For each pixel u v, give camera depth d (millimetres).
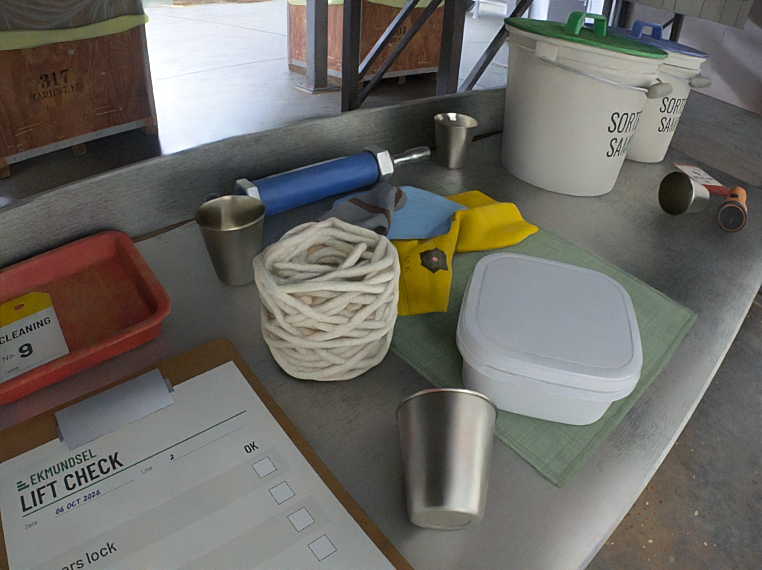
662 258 580
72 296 453
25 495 275
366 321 363
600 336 342
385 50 4349
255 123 3516
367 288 339
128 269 484
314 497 303
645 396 389
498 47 2132
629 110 622
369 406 373
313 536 280
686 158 942
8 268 441
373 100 4143
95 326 420
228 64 5371
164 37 7597
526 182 737
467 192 682
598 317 360
